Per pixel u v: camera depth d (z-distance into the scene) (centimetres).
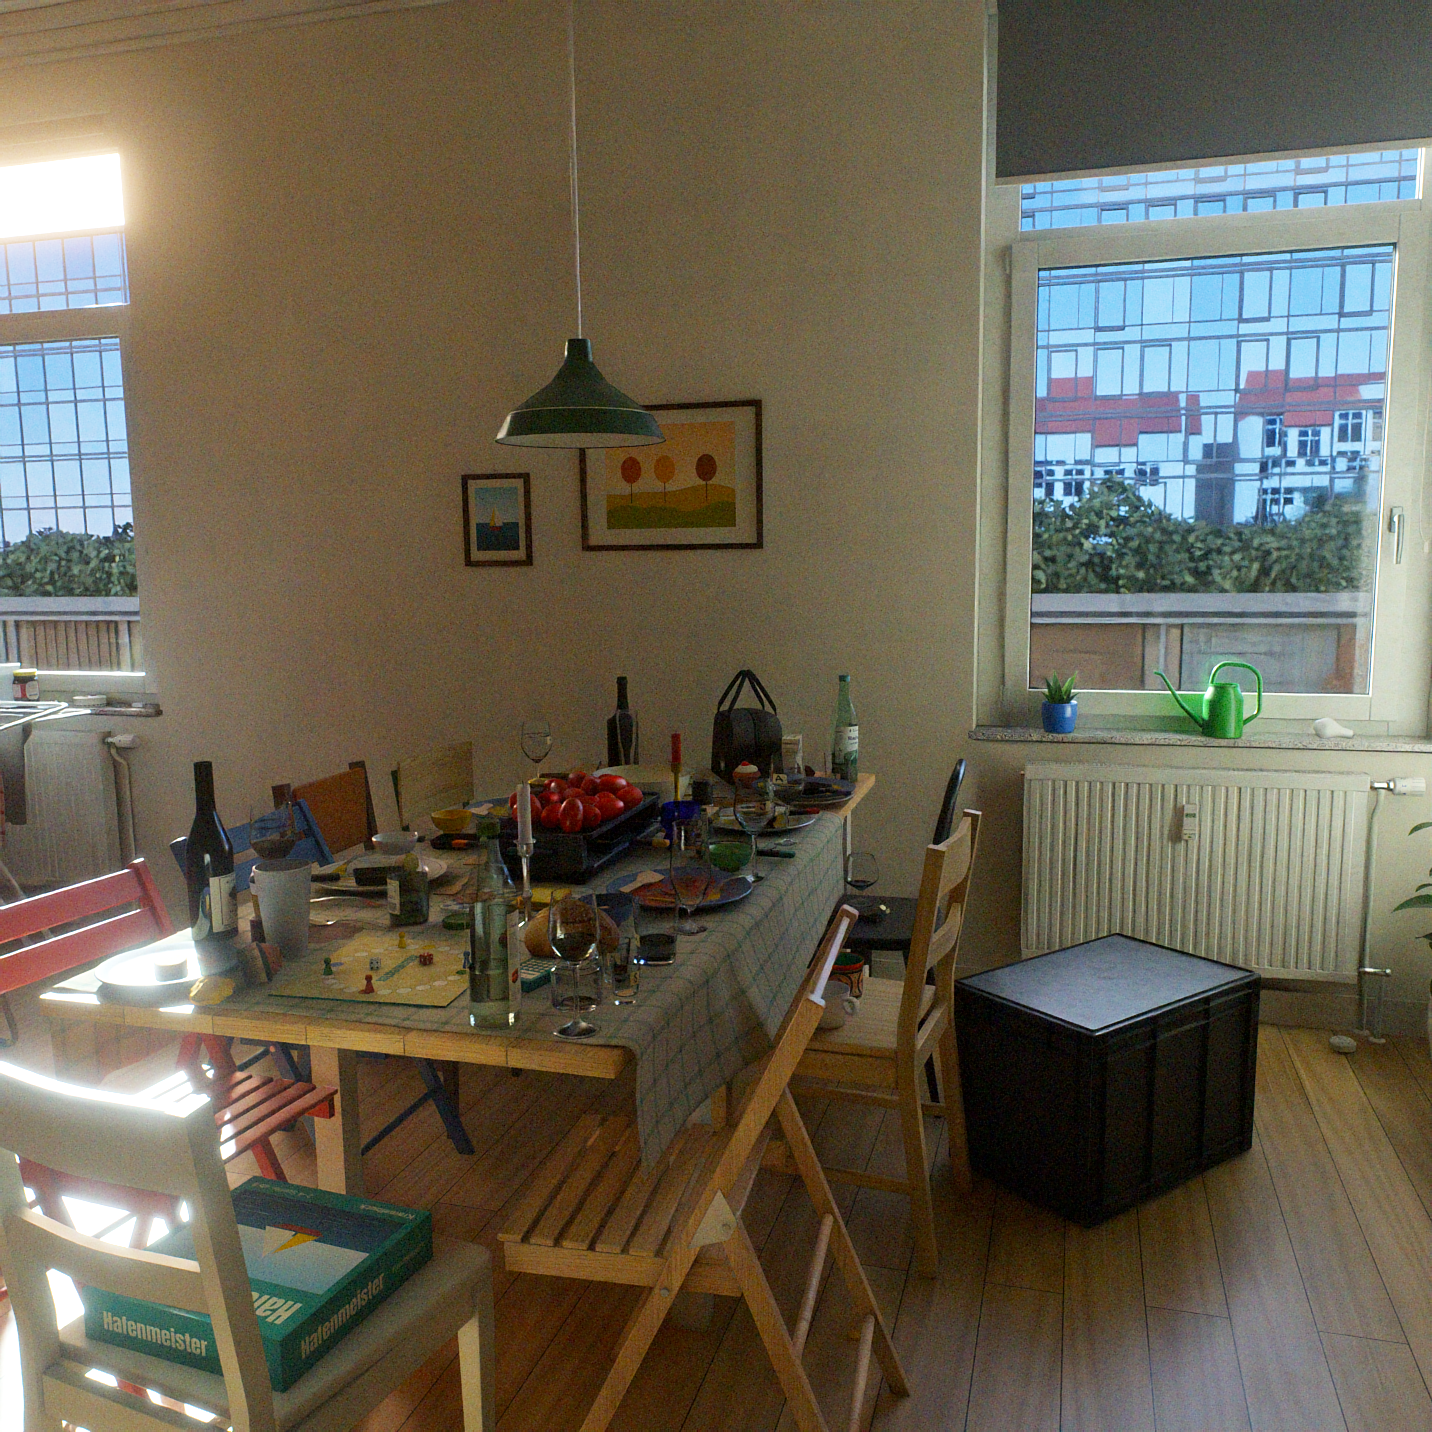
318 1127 240.5
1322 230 343.6
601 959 196.0
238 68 415.1
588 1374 212.3
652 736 406.9
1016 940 383.1
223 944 200.2
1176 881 357.0
